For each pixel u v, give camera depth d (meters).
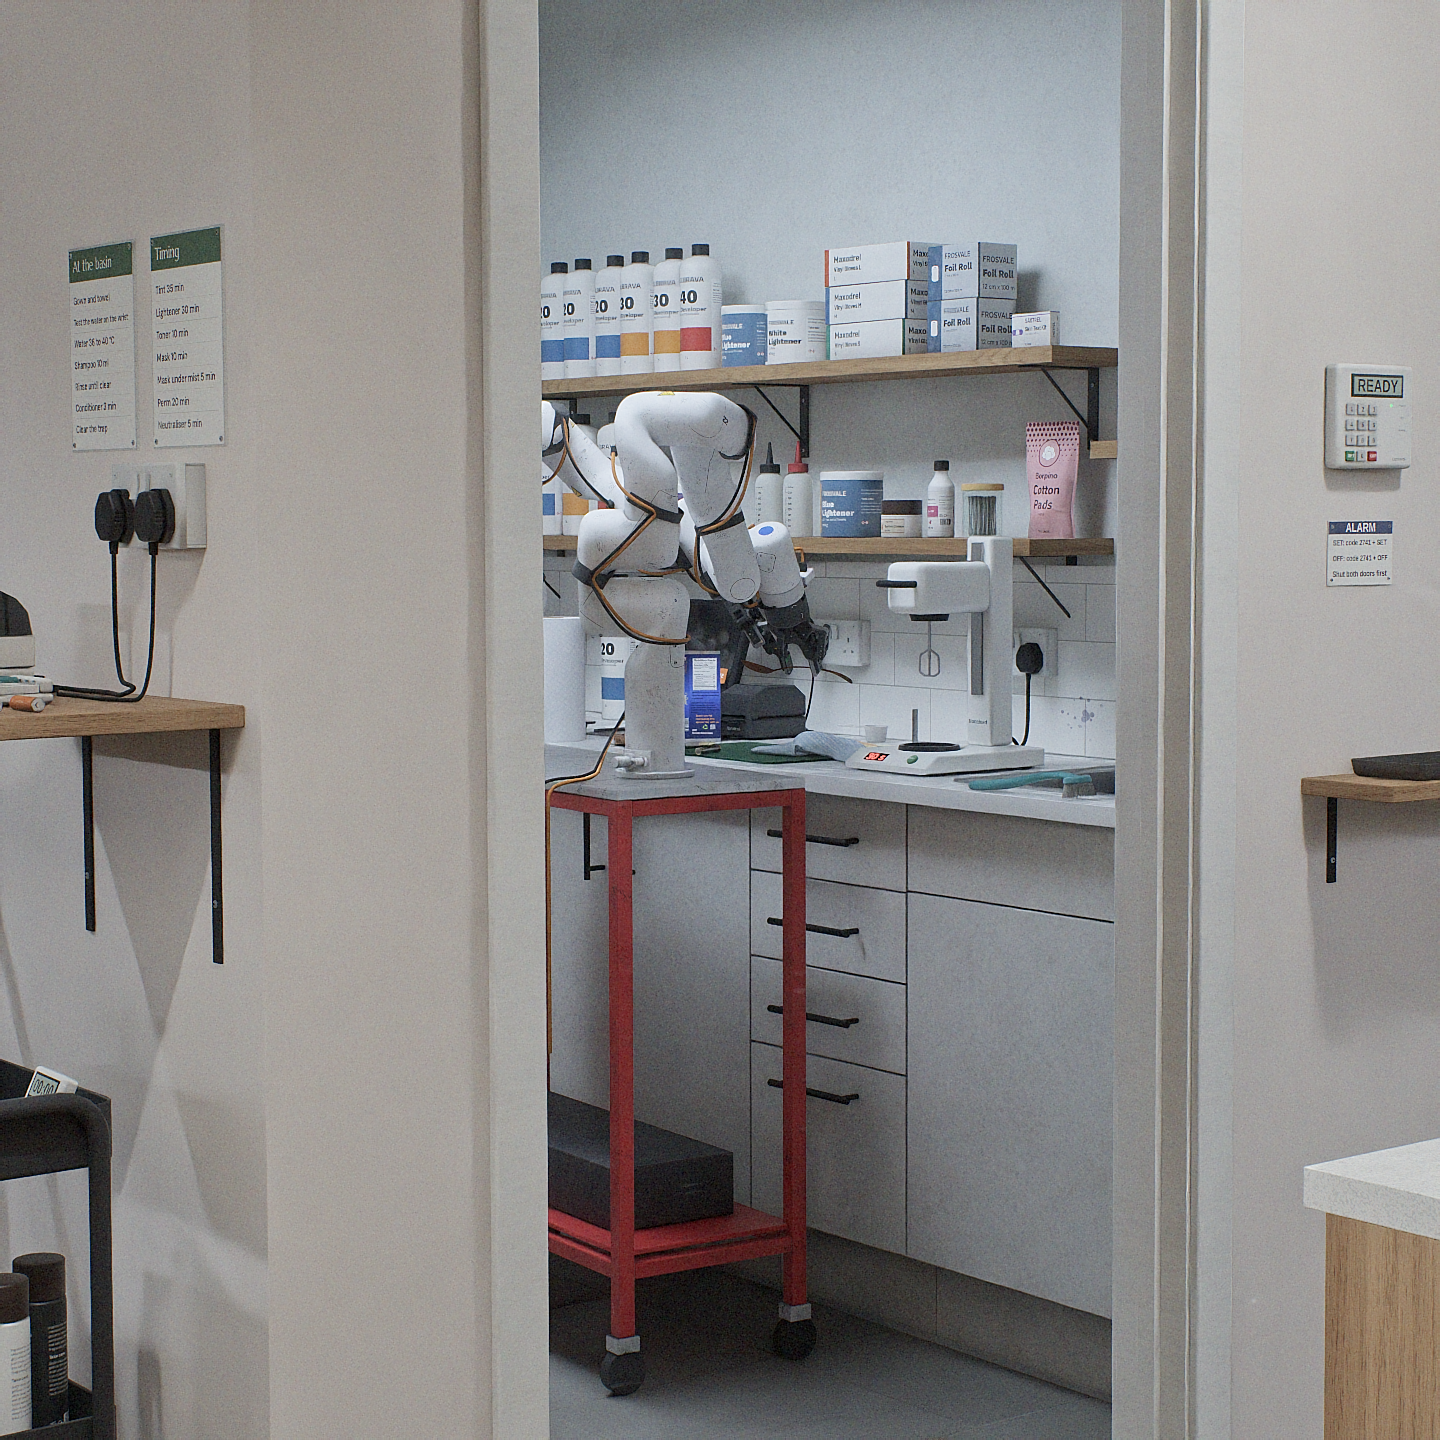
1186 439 3.557
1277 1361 3.743
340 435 2.808
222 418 2.793
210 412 2.811
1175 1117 3.626
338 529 2.812
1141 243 3.602
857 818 4.633
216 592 2.829
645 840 5.098
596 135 6.029
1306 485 3.684
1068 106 4.930
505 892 2.938
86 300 3.016
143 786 2.975
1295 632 3.687
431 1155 2.919
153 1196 3.001
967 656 4.802
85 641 3.068
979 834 4.405
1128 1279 3.706
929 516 5.030
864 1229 4.668
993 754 4.677
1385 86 3.735
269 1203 2.807
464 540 2.903
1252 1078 3.684
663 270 5.654
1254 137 3.588
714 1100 4.973
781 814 4.788
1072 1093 4.271
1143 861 3.632
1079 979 4.248
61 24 3.040
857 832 4.635
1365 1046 3.818
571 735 5.339
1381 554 3.779
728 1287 4.974
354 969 2.851
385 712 2.856
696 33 5.743
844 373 5.123
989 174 5.092
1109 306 4.875
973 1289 4.562
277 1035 2.801
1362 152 3.714
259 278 2.744
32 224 3.121
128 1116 3.039
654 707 4.475
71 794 3.113
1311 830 3.728
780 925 4.736
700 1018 4.993
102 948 3.070
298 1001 2.814
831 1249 4.840
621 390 5.742
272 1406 2.821
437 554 2.884
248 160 2.736
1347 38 3.684
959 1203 4.482
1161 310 3.564
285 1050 2.808
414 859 2.887
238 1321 2.863
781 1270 4.951
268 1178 2.805
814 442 5.511
